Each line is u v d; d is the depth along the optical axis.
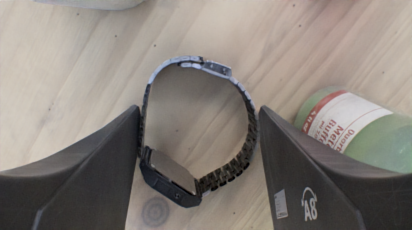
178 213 0.181
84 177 0.084
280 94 0.165
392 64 0.164
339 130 0.123
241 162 0.156
